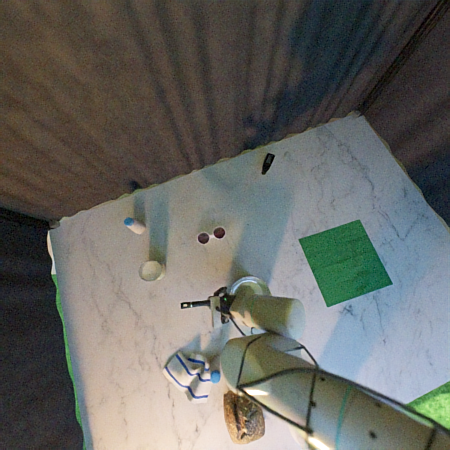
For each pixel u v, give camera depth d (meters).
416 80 0.787
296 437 0.662
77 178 0.734
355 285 0.822
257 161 0.985
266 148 1.005
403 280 0.826
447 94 0.728
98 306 0.812
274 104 0.772
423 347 0.759
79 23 0.379
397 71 0.826
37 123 0.515
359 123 1.039
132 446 0.688
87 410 0.717
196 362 0.744
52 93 0.461
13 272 0.703
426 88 0.770
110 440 0.693
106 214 0.919
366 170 0.965
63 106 0.495
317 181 0.952
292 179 0.956
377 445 0.219
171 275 0.842
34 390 0.619
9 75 0.411
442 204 0.864
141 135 0.666
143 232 0.894
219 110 0.706
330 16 0.554
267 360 0.350
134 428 0.702
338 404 0.261
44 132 0.544
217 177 0.964
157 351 0.766
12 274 0.697
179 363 0.742
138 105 0.571
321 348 0.762
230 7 0.445
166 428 0.701
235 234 0.887
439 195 0.859
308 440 0.275
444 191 0.837
